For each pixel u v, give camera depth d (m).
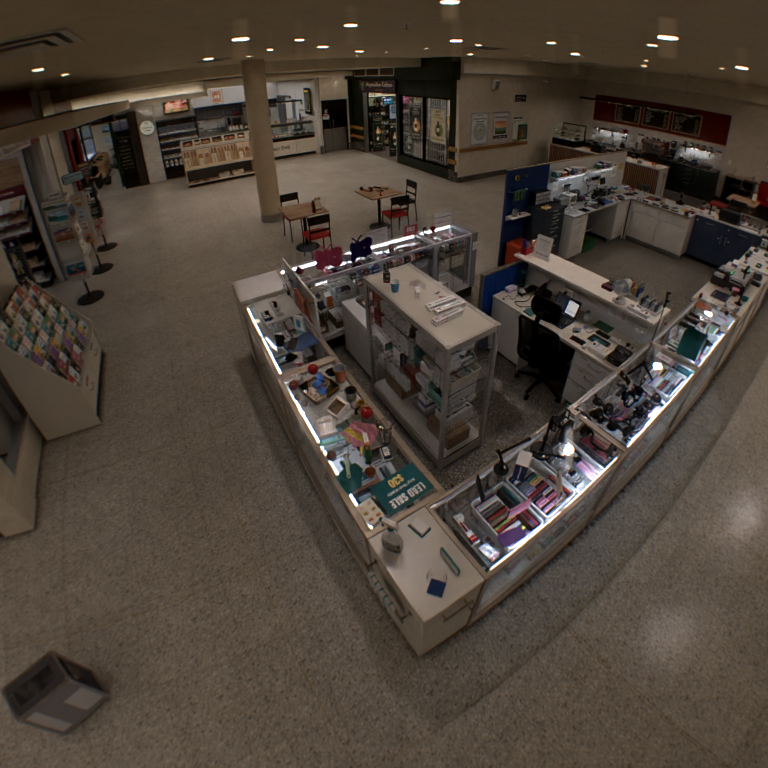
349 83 14.542
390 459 2.158
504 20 2.700
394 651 1.827
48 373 2.874
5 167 5.038
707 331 2.993
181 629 1.812
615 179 7.545
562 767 1.111
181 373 4.086
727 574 1.945
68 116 3.935
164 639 1.727
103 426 3.294
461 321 2.737
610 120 12.074
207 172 11.747
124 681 1.410
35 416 2.889
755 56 2.642
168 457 3.072
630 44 3.537
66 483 2.647
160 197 10.475
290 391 2.663
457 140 10.428
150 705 1.323
